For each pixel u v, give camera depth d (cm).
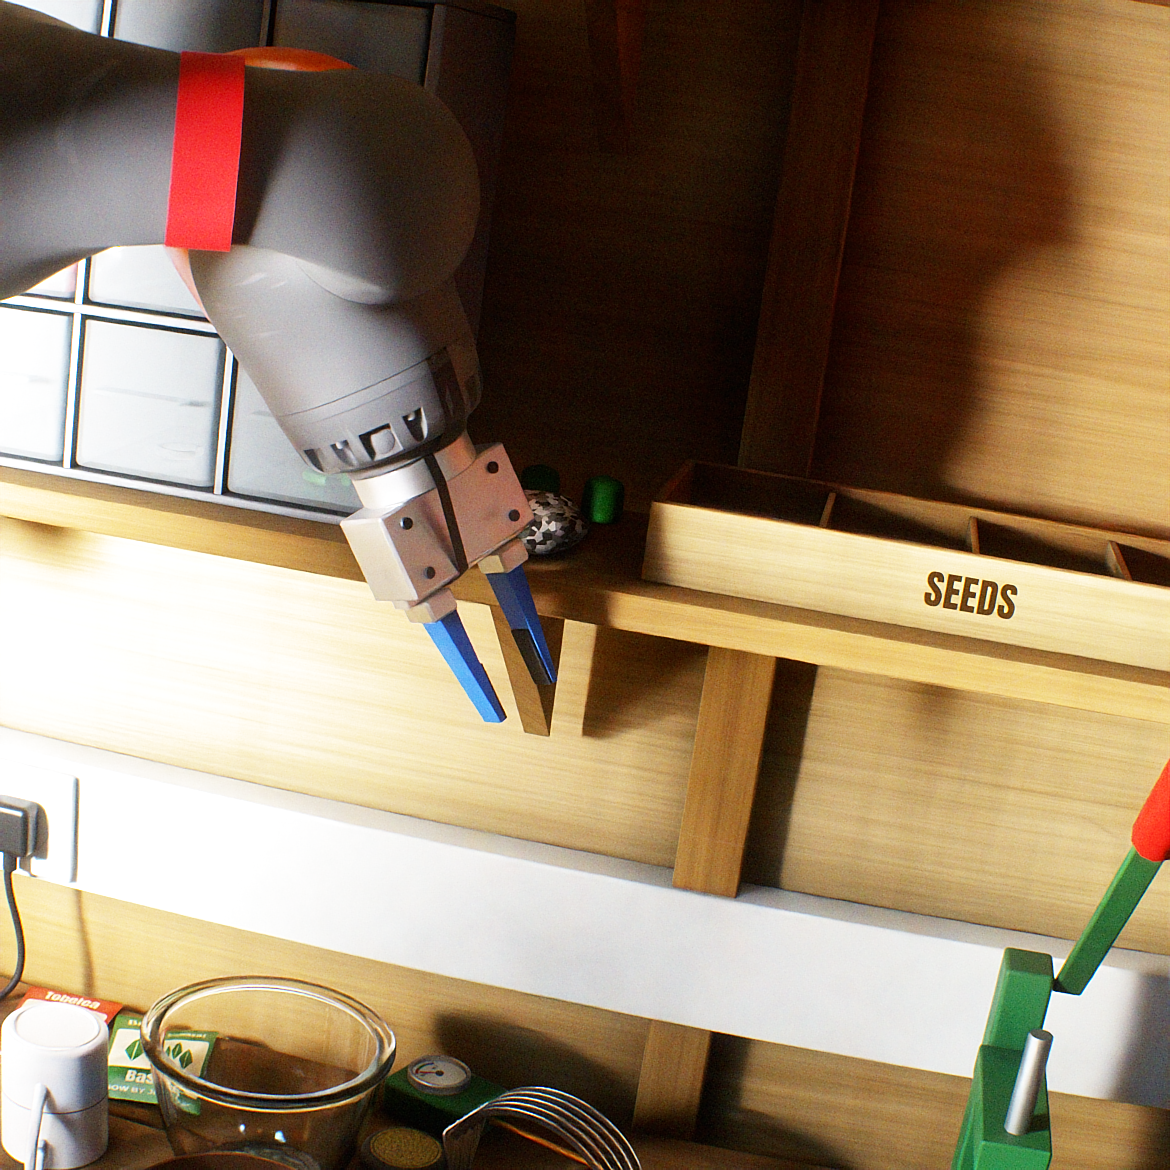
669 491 99.3
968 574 94.0
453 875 121.6
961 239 110.6
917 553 94.3
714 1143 127.5
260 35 95.3
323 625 124.3
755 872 122.3
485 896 121.5
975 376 112.3
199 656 126.6
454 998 128.8
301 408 82.2
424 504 85.7
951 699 117.1
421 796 125.7
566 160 114.2
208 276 79.3
